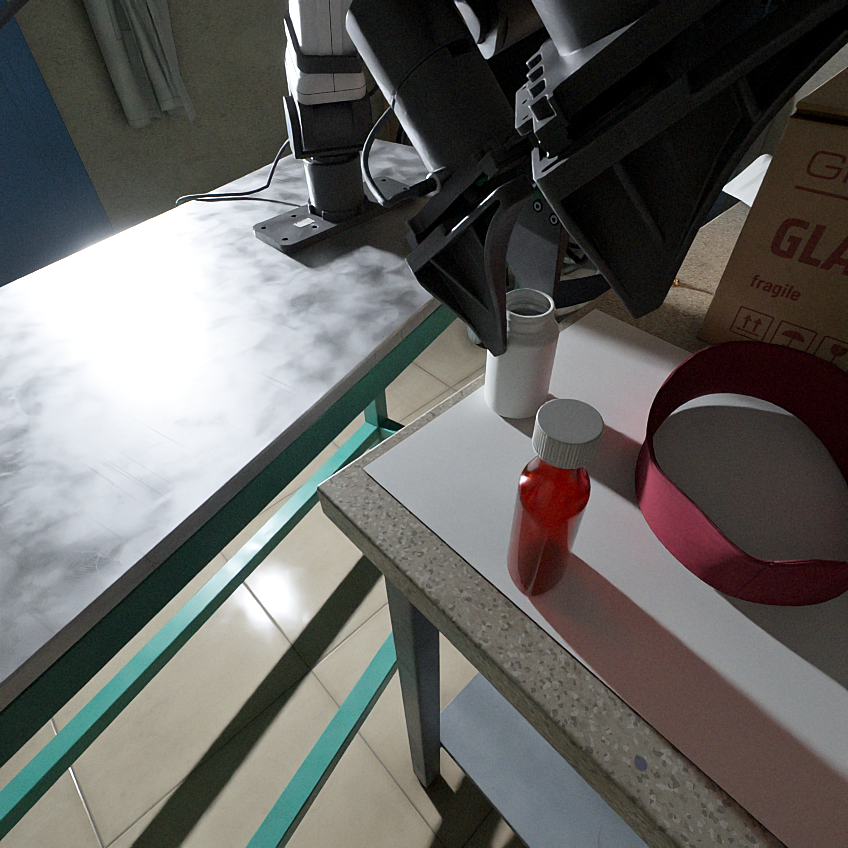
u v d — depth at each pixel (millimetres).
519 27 309
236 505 378
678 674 271
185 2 1536
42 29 1367
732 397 411
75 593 305
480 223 294
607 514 339
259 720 1013
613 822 750
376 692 847
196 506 346
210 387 427
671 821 231
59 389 429
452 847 877
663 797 237
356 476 365
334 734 806
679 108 161
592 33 172
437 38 281
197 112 1695
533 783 783
